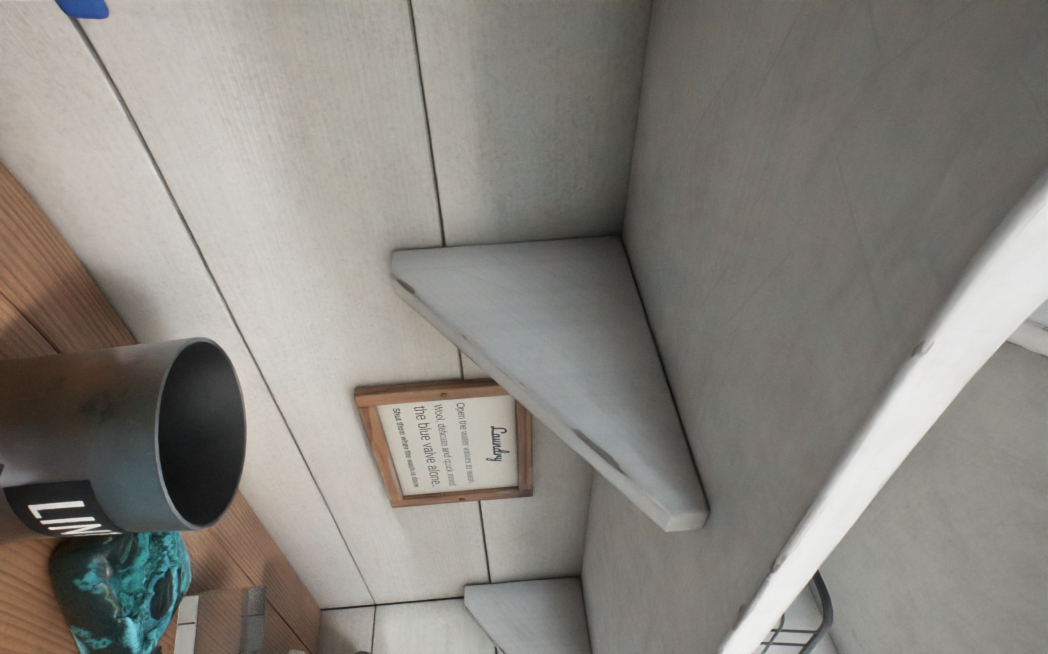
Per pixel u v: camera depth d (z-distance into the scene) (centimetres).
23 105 41.1
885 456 20.2
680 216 35.3
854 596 86.3
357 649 99.8
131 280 51.6
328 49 39.4
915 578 73.5
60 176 44.6
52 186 45.1
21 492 34.8
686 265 34.8
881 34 17.1
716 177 29.5
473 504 82.6
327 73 40.5
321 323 56.6
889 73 16.8
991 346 16.4
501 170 46.2
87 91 40.4
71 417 34.8
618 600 66.0
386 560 92.8
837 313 20.0
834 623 92.3
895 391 17.7
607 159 46.2
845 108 18.8
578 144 45.1
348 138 43.8
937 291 15.5
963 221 14.6
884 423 18.8
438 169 45.8
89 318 49.8
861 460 20.3
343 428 68.4
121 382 35.7
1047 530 57.4
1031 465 57.6
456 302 45.9
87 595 44.5
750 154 25.6
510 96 42.2
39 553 43.7
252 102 41.5
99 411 34.9
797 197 22.1
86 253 49.4
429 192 47.4
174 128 42.5
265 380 62.6
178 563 52.5
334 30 38.6
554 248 50.0
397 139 44.1
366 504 80.6
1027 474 58.0
